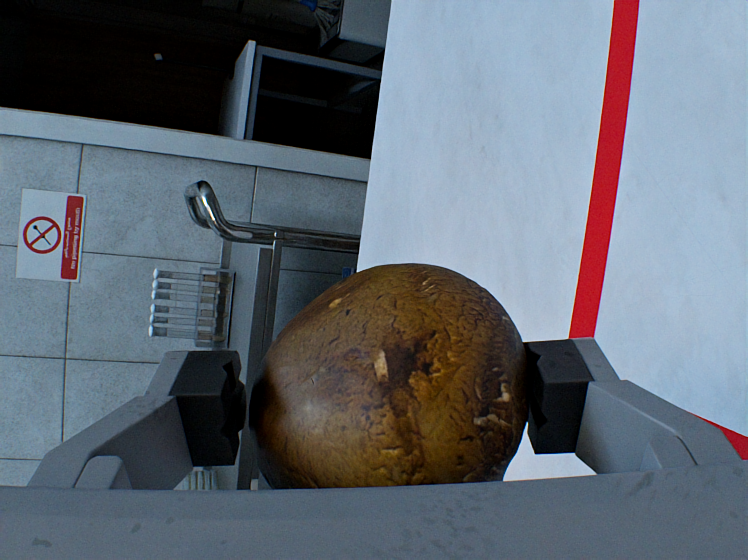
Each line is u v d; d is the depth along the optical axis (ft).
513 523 0.219
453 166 1.419
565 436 0.367
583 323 0.954
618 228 0.898
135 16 13.587
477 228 1.294
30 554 0.205
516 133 1.179
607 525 0.216
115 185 4.244
